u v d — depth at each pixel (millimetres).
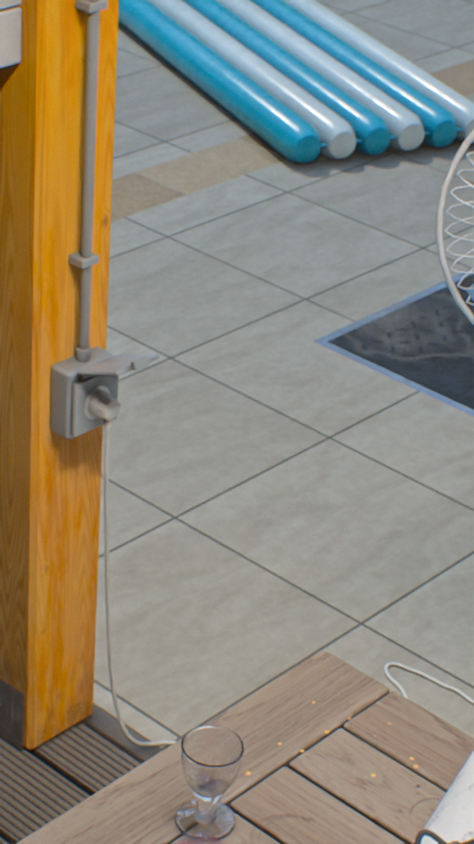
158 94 5433
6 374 2562
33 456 2587
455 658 3139
